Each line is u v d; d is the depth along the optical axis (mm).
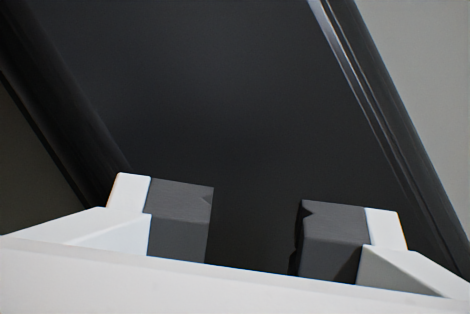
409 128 207
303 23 190
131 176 172
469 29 236
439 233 213
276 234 202
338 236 162
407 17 231
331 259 162
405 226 209
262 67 190
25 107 189
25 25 176
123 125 186
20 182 218
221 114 191
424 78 237
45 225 149
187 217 161
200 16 184
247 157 195
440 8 233
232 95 190
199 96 189
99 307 113
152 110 187
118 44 182
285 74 192
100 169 189
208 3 184
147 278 120
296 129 196
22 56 179
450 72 238
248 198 198
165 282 120
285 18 189
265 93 192
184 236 161
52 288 115
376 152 202
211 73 188
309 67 193
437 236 213
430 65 236
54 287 116
